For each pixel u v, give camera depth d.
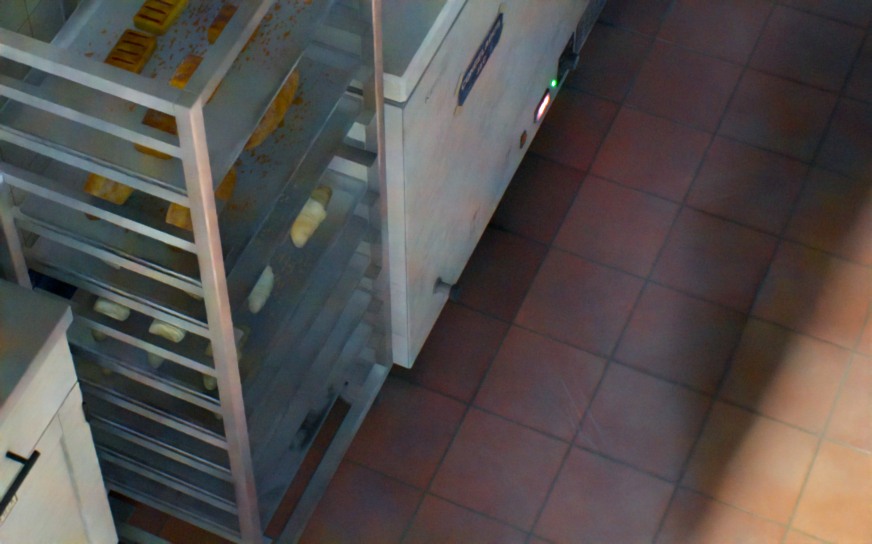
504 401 3.676
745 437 3.590
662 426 3.617
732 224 3.899
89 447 3.069
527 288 3.837
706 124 4.067
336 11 2.903
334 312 3.283
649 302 3.794
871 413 3.603
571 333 3.762
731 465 3.555
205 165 2.452
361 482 3.588
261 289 3.050
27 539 2.979
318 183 3.207
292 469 3.324
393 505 3.553
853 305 3.756
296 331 3.144
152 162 2.611
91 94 2.697
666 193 3.960
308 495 3.414
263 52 2.724
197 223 2.533
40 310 2.782
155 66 2.722
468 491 3.560
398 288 3.487
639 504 3.518
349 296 3.289
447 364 3.737
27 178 2.744
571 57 4.017
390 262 3.439
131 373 2.986
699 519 3.491
